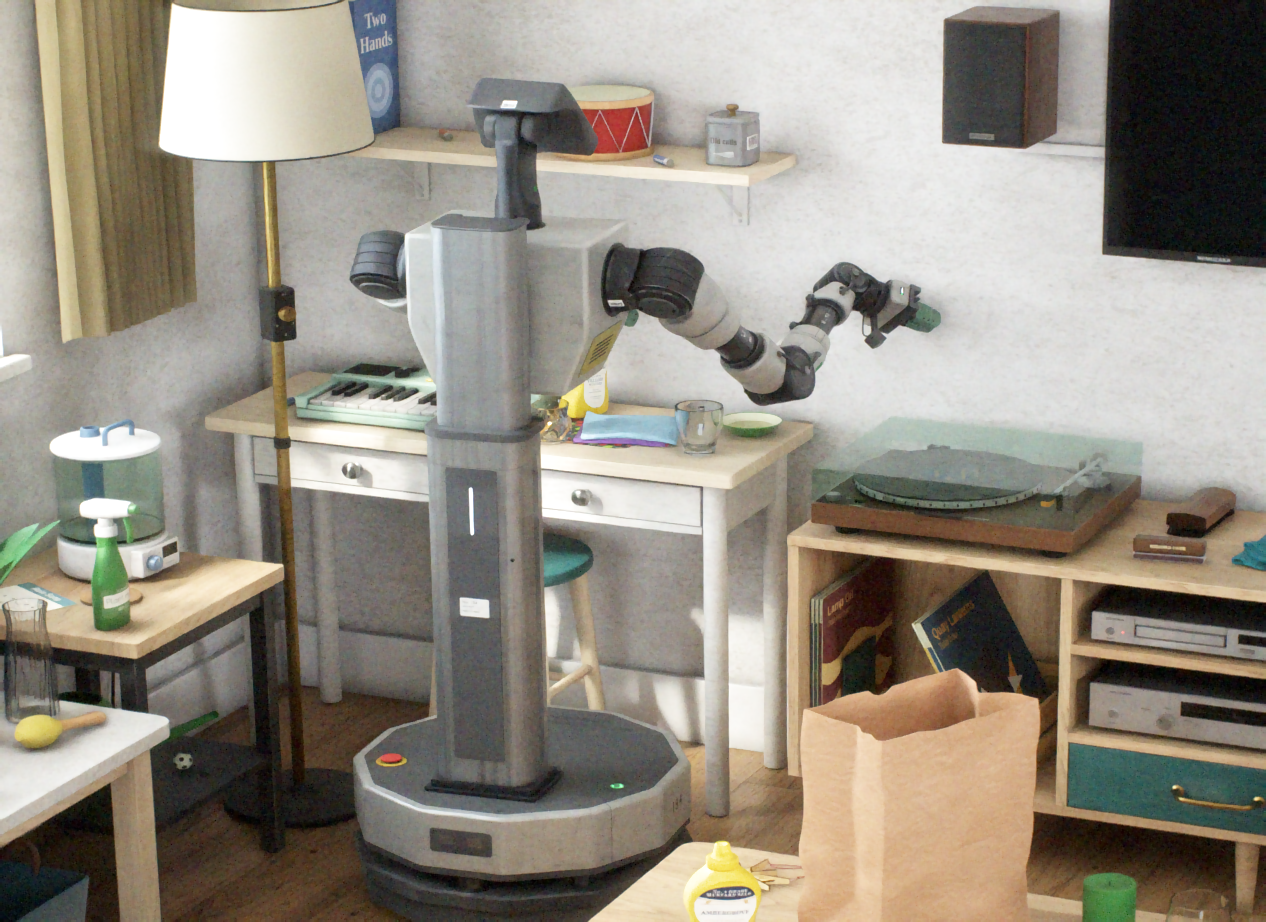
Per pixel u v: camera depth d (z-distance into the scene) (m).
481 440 5.326
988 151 5.837
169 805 5.656
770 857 4.867
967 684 4.619
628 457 5.916
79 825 5.596
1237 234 5.627
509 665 5.438
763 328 6.112
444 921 5.529
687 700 6.389
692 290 5.374
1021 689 5.937
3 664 5.931
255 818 6.047
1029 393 5.941
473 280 5.263
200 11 5.586
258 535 6.293
